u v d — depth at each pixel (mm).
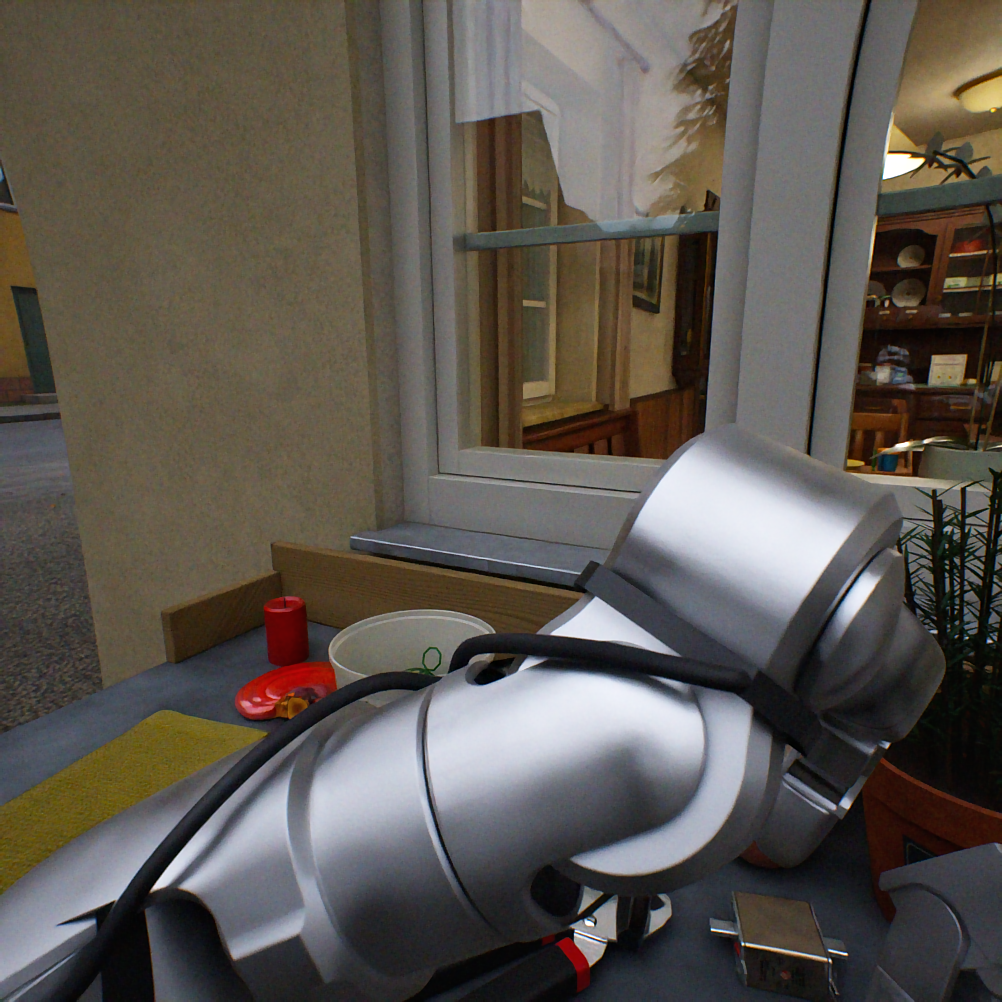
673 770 129
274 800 152
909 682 201
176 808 168
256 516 1207
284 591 1038
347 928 146
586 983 445
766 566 133
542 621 834
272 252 1065
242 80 1023
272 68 994
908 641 196
